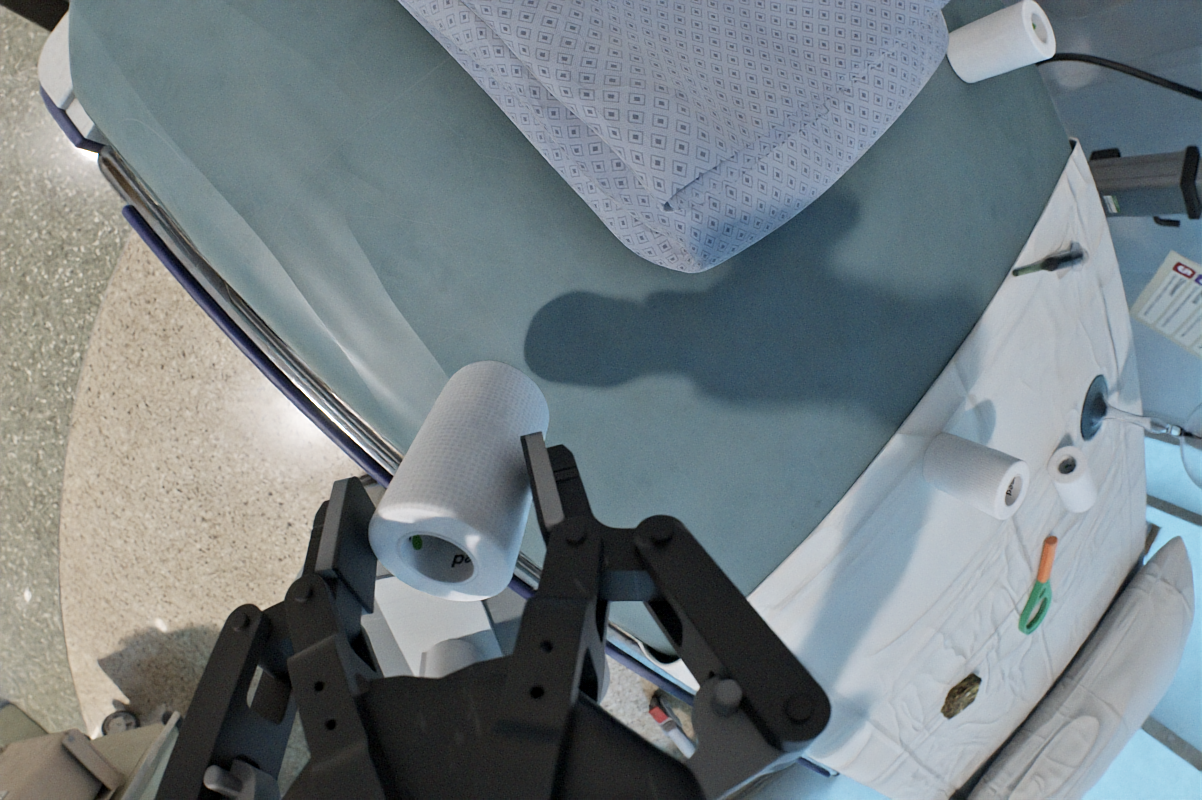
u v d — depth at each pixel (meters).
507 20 0.160
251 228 0.213
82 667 0.846
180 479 0.828
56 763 0.459
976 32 0.228
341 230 0.223
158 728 0.736
